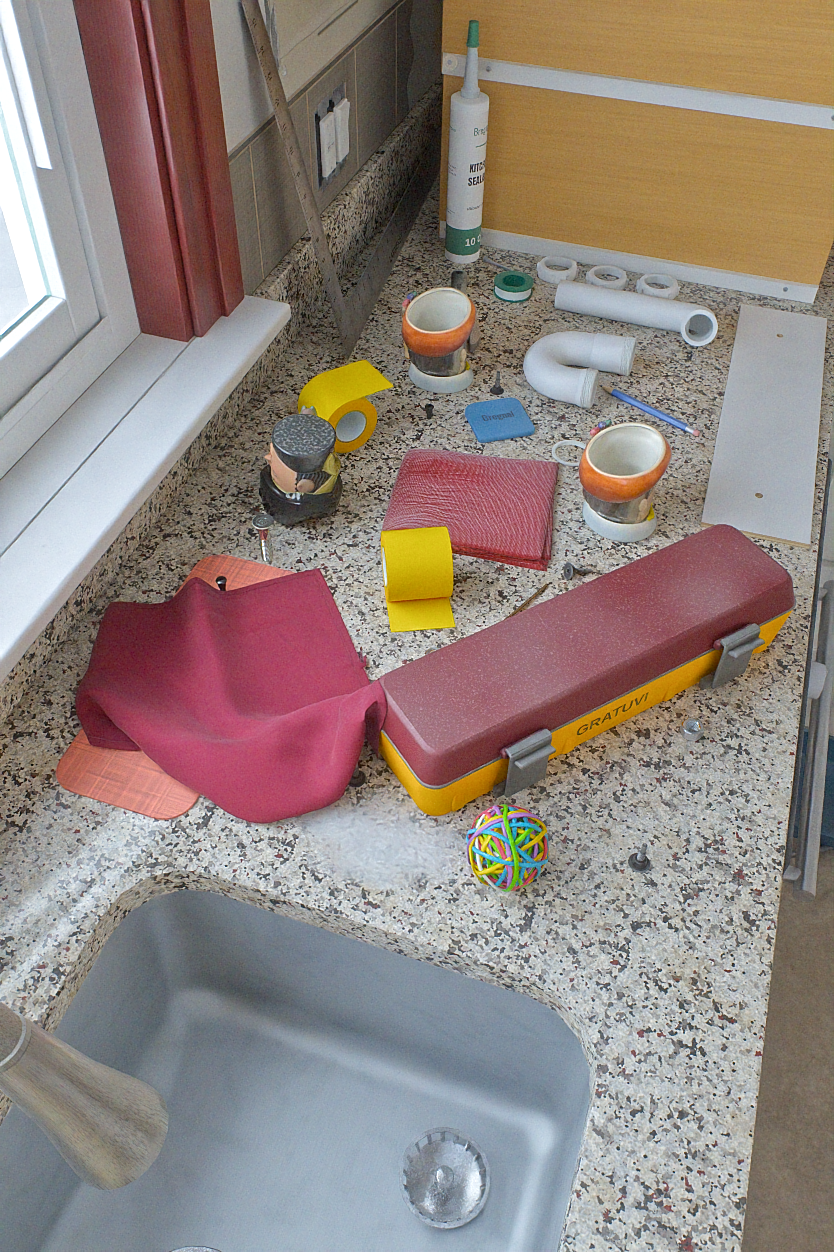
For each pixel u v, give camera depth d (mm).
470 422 1200
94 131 944
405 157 1549
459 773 804
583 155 1364
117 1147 496
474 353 1308
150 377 1051
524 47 1295
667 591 906
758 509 1103
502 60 1314
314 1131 908
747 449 1173
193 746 854
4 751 885
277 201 1199
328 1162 891
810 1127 1579
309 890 801
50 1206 825
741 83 1245
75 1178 857
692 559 934
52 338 974
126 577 1029
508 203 1443
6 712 905
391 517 1085
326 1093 929
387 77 1434
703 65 1245
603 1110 695
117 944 831
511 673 840
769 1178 1530
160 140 951
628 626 877
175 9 903
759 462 1157
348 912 789
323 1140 903
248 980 944
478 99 1312
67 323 990
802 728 989
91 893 797
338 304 1260
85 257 992
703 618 885
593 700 848
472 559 1054
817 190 1301
